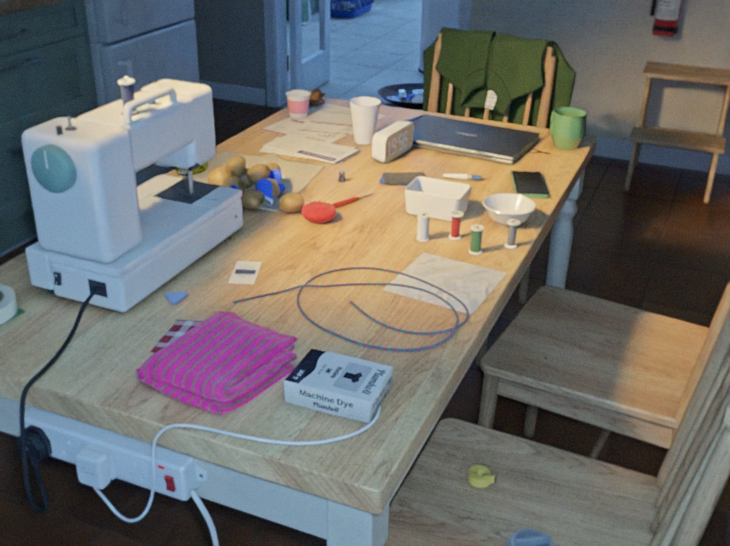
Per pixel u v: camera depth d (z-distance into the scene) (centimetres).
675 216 370.7
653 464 226.3
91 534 200.3
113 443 124.0
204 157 159.8
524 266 166.0
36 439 127.0
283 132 225.5
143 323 139.4
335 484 108.0
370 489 106.1
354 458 110.9
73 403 121.7
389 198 187.7
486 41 268.7
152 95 142.2
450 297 148.9
